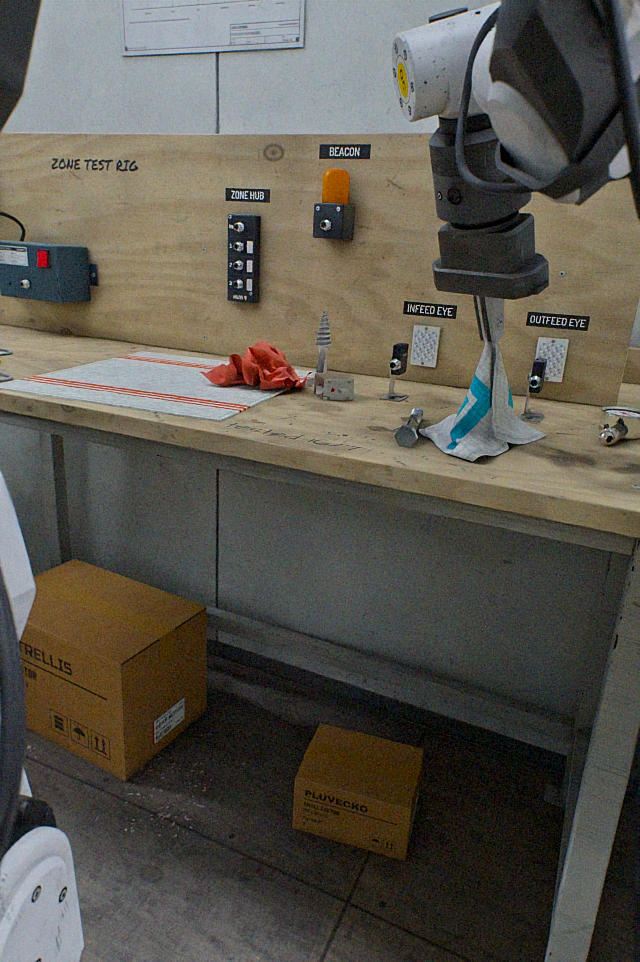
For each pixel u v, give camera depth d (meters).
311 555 1.587
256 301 1.153
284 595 1.654
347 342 1.116
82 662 1.349
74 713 1.409
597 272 0.936
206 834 1.274
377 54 1.224
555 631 1.389
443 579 1.461
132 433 0.791
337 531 1.539
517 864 1.253
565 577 1.348
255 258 1.124
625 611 0.660
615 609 1.228
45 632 1.385
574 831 0.752
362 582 1.549
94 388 0.900
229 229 1.126
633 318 0.934
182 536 1.737
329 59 1.261
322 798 1.254
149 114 1.443
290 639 1.568
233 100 1.358
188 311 1.228
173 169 1.160
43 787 1.361
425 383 1.083
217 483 1.649
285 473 0.784
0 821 0.293
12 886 0.428
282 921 1.124
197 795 1.359
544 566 1.360
